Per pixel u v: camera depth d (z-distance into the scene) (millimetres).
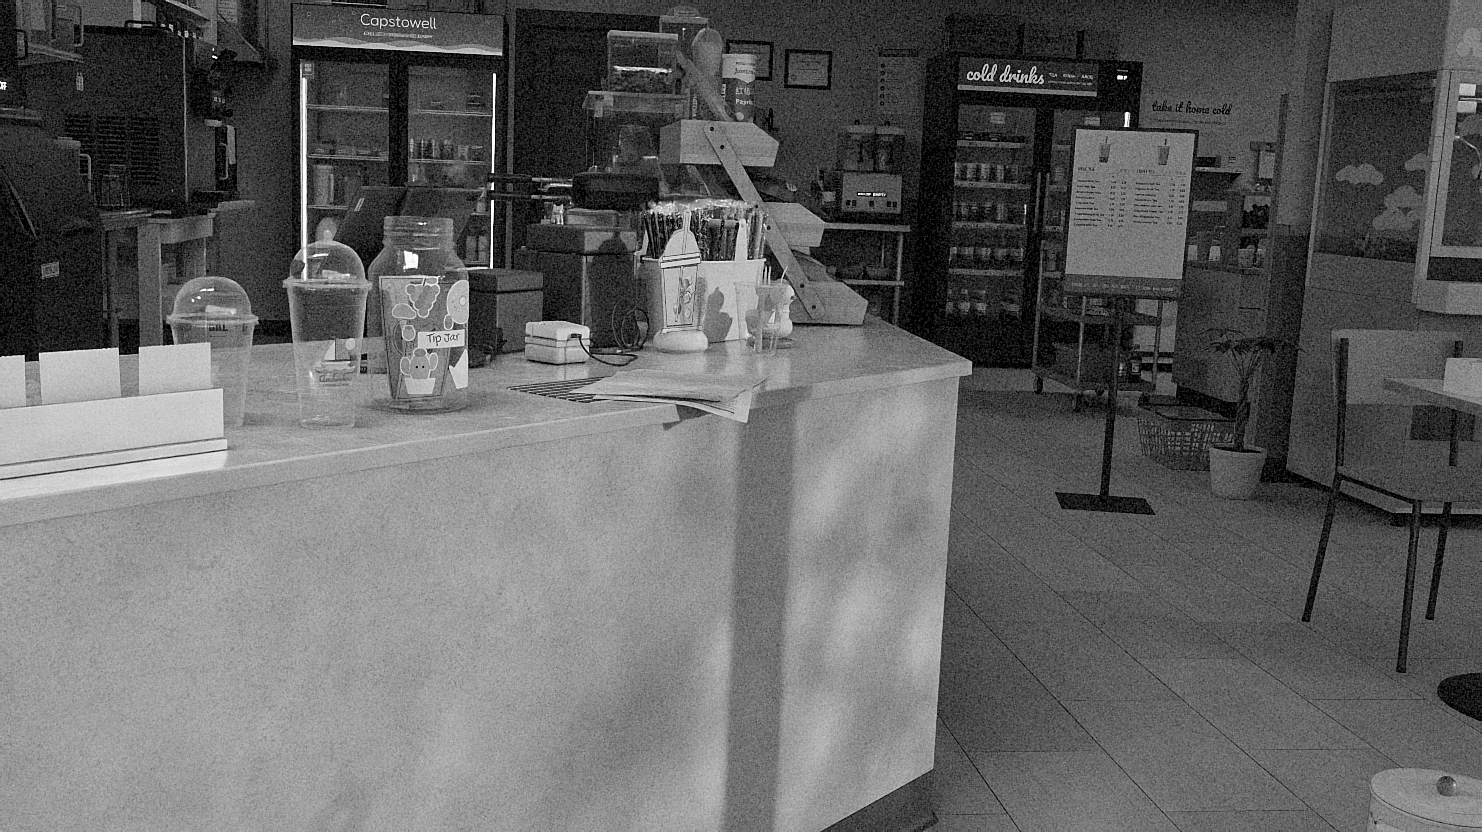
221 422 1545
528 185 9933
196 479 1433
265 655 1547
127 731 1432
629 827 2061
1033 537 5040
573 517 1889
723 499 2132
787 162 10053
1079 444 6930
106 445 1447
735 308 2767
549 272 2562
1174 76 10284
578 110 9932
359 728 1659
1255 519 5471
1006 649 3803
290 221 9719
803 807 2410
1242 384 5796
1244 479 5775
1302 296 6095
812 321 3141
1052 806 2846
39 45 5734
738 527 2170
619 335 2600
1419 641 4027
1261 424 6248
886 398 2445
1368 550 5059
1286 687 3600
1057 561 4727
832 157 10085
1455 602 4441
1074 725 3283
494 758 1834
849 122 10060
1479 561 4969
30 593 1338
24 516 1304
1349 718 3402
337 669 1623
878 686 2548
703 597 2125
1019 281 10271
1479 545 5205
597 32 9862
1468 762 3164
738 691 2224
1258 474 5795
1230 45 10296
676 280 2539
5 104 4031
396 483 1654
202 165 6692
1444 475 3970
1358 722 3379
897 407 2477
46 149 4079
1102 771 3029
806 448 2281
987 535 5039
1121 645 3878
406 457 1635
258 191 9663
